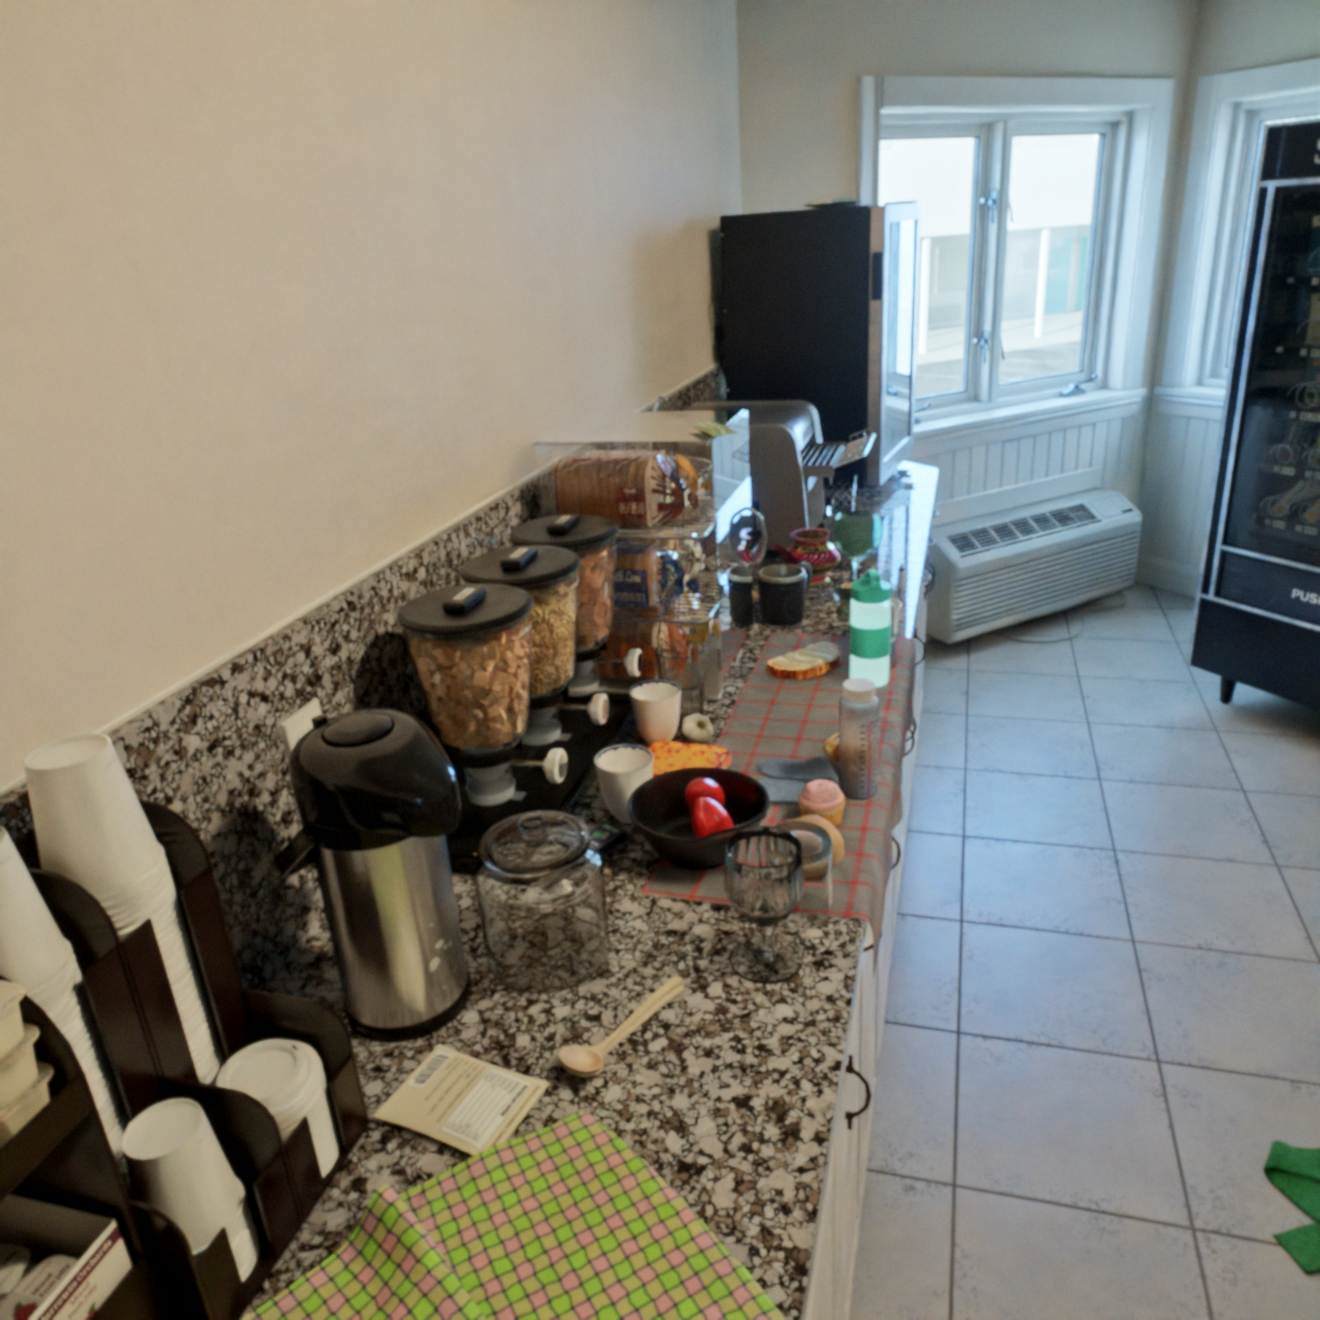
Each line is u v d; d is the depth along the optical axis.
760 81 3.230
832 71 3.340
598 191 2.078
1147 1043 2.205
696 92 2.743
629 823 1.421
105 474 0.924
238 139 1.067
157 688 0.997
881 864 1.311
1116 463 4.589
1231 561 3.364
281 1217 0.836
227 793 1.073
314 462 1.219
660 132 2.456
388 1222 0.837
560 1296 0.792
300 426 1.190
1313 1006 2.276
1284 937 2.490
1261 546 3.449
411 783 0.939
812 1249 0.823
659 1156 0.909
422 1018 1.057
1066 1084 2.116
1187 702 3.670
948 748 3.462
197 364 1.027
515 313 1.731
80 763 0.782
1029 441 4.282
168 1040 0.846
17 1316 0.689
